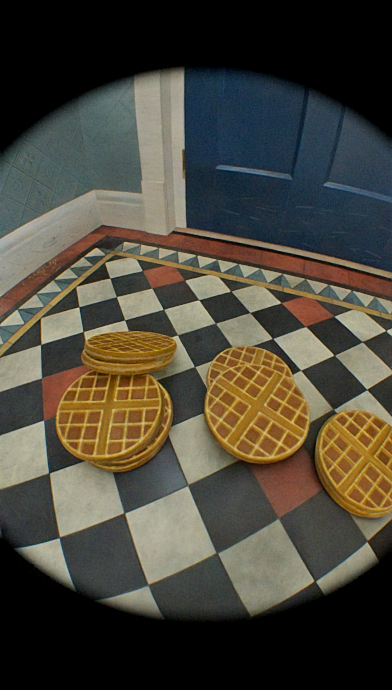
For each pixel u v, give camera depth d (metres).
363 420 0.417
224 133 0.715
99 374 0.431
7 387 0.482
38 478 0.371
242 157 0.752
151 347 0.455
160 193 0.840
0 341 0.567
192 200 0.906
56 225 0.808
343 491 0.340
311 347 0.582
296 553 0.315
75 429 0.360
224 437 0.361
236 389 0.418
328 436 0.398
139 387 0.414
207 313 0.654
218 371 0.485
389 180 0.642
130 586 0.282
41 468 0.382
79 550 0.307
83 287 0.719
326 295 0.725
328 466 0.364
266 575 0.296
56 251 0.846
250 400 0.407
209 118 0.686
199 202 0.903
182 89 0.638
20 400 0.464
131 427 0.367
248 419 0.384
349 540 0.322
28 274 0.764
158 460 0.403
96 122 0.732
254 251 0.890
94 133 0.765
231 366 0.496
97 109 0.695
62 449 0.407
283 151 0.700
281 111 0.618
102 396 0.402
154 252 0.866
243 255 0.867
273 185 0.775
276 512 0.354
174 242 0.921
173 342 0.489
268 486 0.380
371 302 0.713
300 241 0.880
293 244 0.897
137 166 0.816
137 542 0.322
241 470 0.396
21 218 0.689
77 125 0.736
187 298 0.695
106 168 0.854
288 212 0.822
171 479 0.384
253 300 0.696
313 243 0.867
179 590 0.283
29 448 0.403
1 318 0.623
